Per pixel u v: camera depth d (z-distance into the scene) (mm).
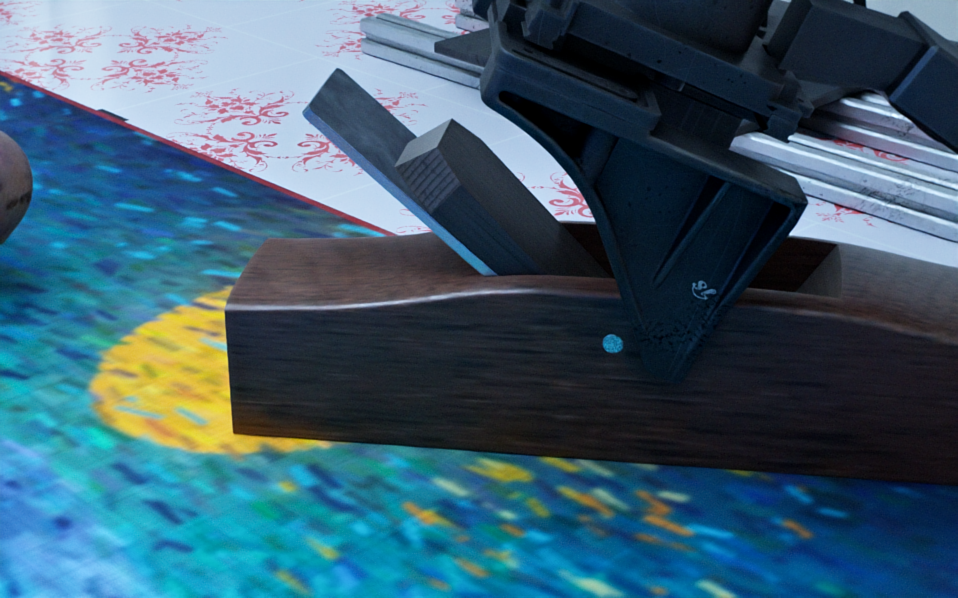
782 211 534
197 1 1124
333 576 536
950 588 529
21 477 589
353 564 542
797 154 815
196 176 841
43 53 1024
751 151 835
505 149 877
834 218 795
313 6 1113
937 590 528
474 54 931
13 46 1037
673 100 612
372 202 814
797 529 559
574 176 526
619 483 584
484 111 929
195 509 571
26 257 755
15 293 722
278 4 1117
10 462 598
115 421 624
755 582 532
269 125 911
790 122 539
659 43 527
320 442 610
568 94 510
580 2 521
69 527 561
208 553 548
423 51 988
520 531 558
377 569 539
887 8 1767
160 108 935
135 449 606
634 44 527
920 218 777
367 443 609
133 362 665
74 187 828
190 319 699
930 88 553
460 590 529
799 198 526
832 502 573
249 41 1045
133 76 985
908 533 556
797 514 567
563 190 827
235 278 734
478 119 918
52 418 626
